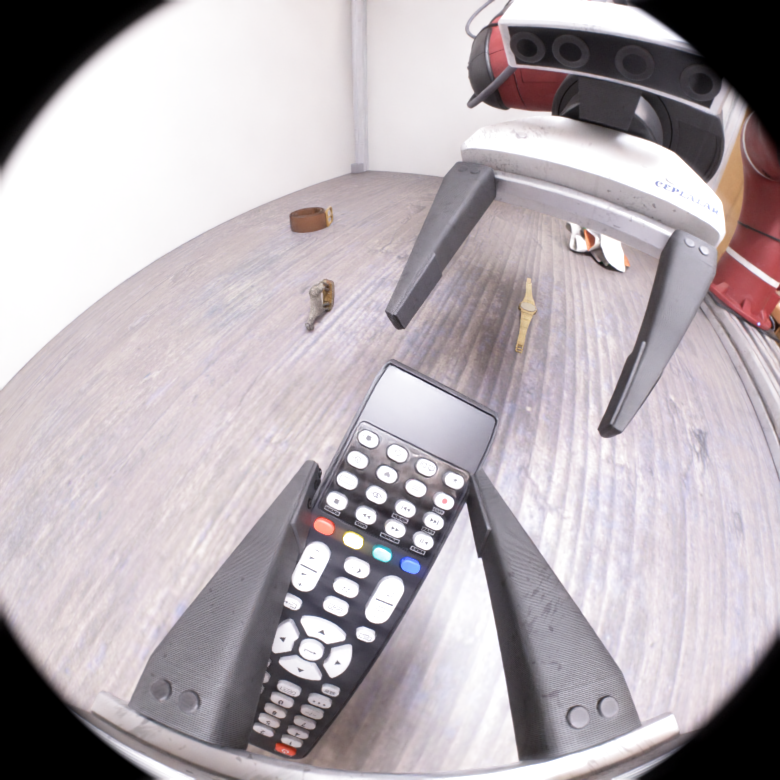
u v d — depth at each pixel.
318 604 0.088
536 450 0.222
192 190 0.497
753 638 0.092
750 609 0.108
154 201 0.429
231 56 0.371
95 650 0.101
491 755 0.089
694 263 0.070
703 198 0.067
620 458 0.215
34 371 0.277
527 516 0.188
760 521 0.155
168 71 0.288
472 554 0.172
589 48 0.053
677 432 0.230
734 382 0.282
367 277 0.393
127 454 0.207
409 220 0.564
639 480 0.200
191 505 0.185
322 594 0.088
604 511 0.186
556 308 0.359
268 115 0.560
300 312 0.338
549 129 0.098
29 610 0.098
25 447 0.194
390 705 0.113
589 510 0.188
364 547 0.092
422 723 0.106
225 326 0.323
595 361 0.294
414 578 0.092
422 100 0.755
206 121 0.431
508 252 0.473
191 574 0.153
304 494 0.088
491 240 0.506
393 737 0.100
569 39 0.053
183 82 0.329
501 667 0.125
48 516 0.155
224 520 0.181
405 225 0.542
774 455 0.195
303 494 0.088
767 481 0.180
